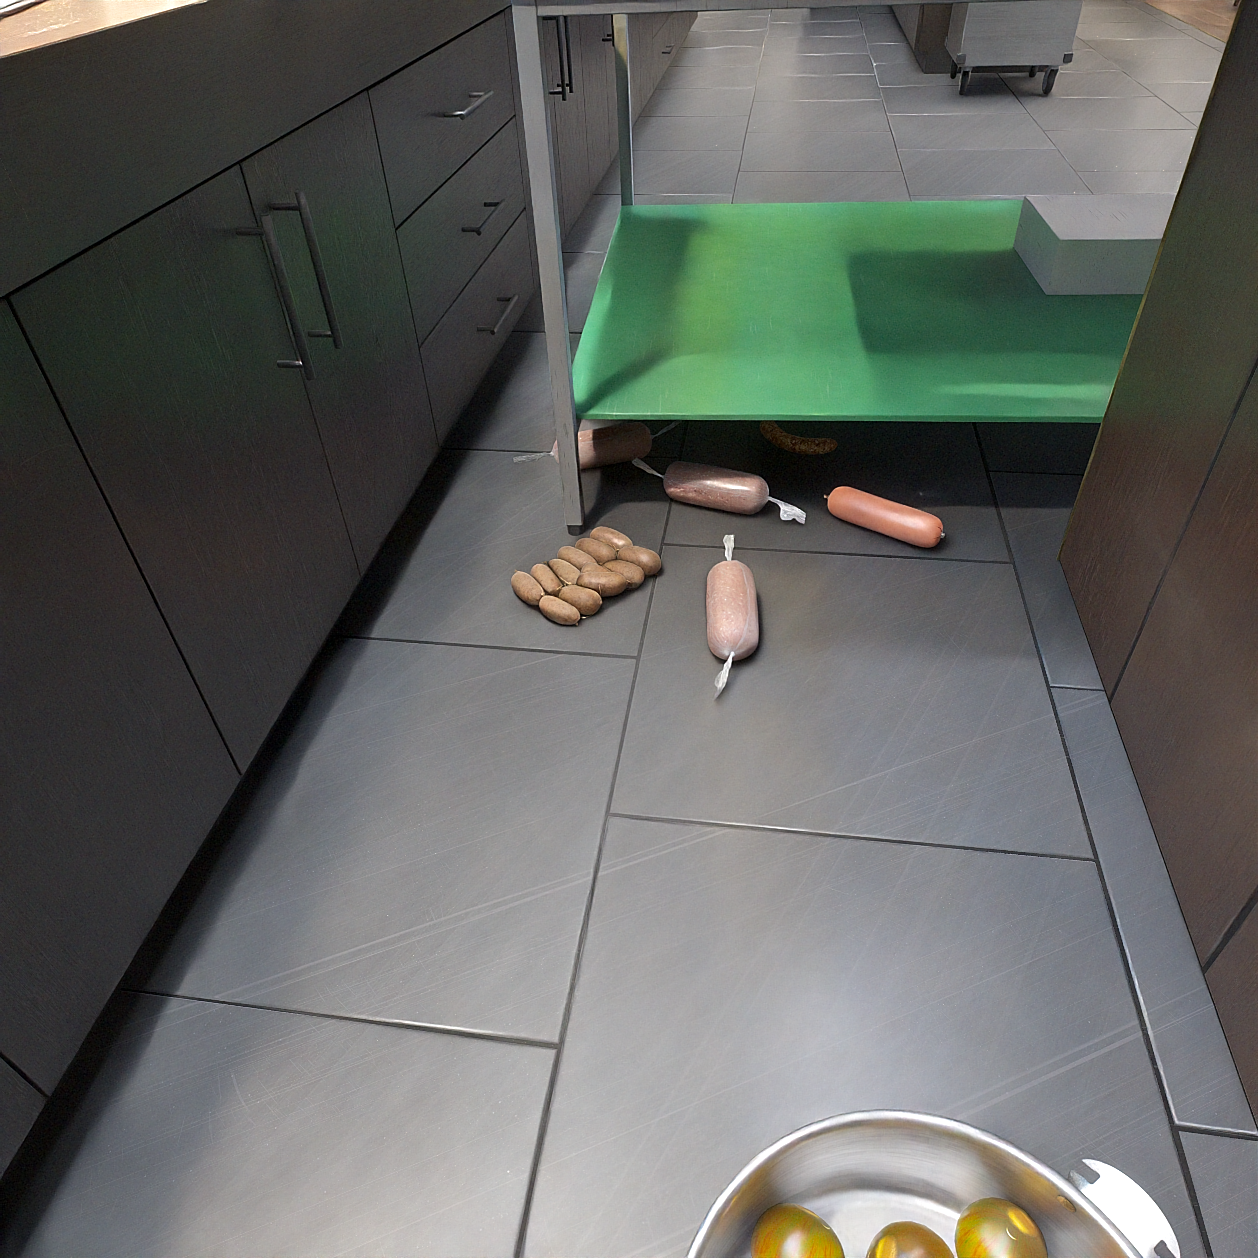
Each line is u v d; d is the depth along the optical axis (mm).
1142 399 1246
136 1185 870
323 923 1077
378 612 1517
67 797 831
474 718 1323
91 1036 980
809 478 1783
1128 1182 704
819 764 1234
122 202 830
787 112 4142
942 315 1787
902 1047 942
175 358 941
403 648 1445
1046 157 3428
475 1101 917
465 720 1320
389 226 1434
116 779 894
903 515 1573
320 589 1286
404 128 1466
